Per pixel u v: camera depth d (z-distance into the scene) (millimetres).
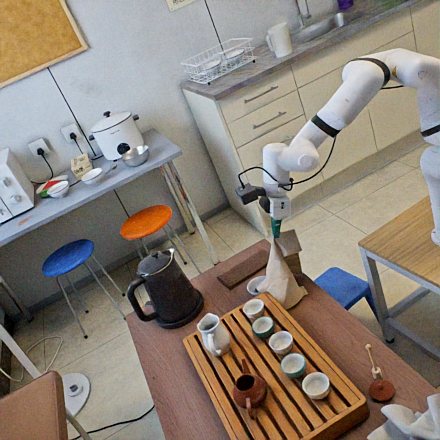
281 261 1407
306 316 1370
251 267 1654
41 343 2689
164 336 1526
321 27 2911
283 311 1347
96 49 2617
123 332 2497
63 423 1528
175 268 1506
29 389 1689
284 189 1298
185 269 2797
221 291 1617
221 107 2399
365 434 1010
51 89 2606
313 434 998
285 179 1311
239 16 2834
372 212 2597
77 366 2397
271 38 2450
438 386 1603
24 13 2423
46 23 2474
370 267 1637
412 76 1170
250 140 2520
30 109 2603
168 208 2516
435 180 1355
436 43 2727
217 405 1152
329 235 2561
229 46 2875
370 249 1561
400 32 2618
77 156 2780
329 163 2751
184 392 1294
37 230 2847
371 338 1219
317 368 1191
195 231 3146
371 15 2541
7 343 2008
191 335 1404
